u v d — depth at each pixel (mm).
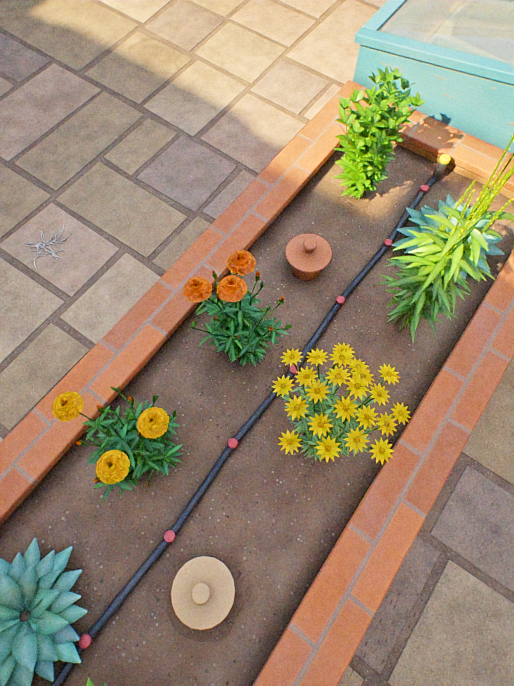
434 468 909
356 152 1081
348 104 1013
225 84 2119
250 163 1918
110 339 1029
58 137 1981
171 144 1970
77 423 949
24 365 1543
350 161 1162
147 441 836
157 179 1883
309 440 785
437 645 1211
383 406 1017
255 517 923
